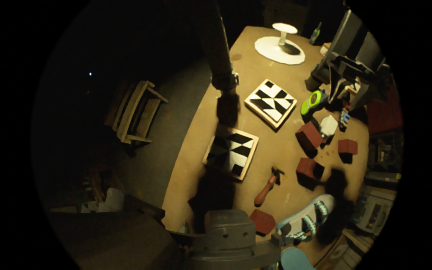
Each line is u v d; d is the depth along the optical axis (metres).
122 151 1.788
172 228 0.325
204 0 0.051
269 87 0.282
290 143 0.267
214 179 0.316
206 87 1.346
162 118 1.488
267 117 0.280
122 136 0.898
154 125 1.522
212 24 0.090
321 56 0.247
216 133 0.306
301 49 0.280
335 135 0.211
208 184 0.318
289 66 0.299
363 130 0.146
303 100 0.269
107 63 2.451
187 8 0.060
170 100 1.509
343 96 0.190
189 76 1.496
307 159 0.209
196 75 1.454
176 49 1.902
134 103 0.921
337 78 0.072
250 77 0.340
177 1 0.710
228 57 0.159
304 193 0.223
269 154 0.282
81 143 1.551
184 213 0.323
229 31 1.531
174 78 1.605
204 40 0.120
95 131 3.219
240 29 1.463
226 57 0.158
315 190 0.210
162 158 1.357
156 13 2.229
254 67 0.343
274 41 0.330
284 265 0.124
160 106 1.560
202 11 0.068
